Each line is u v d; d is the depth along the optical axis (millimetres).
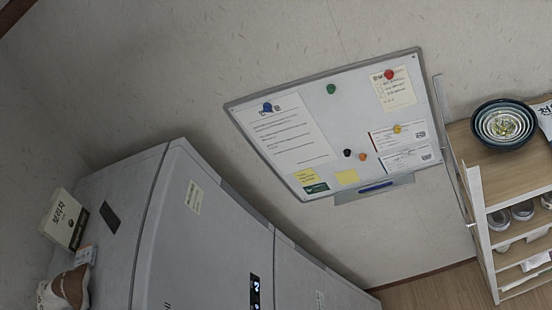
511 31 889
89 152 431
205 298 423
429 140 1037
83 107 369
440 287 1831
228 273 548
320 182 961
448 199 1341
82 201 322
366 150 953
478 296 1794
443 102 949
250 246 695
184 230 448
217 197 620
